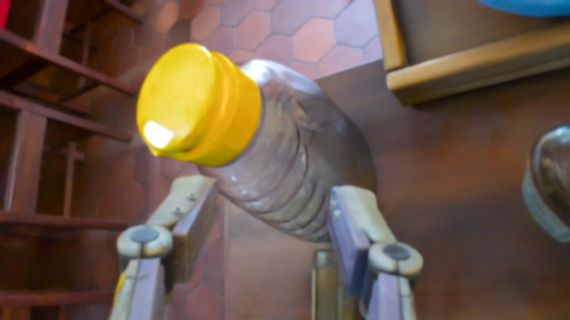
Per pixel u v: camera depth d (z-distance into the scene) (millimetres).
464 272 200
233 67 130
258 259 273
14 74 1442
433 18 224
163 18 1709
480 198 204
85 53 1699
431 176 221
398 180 231
